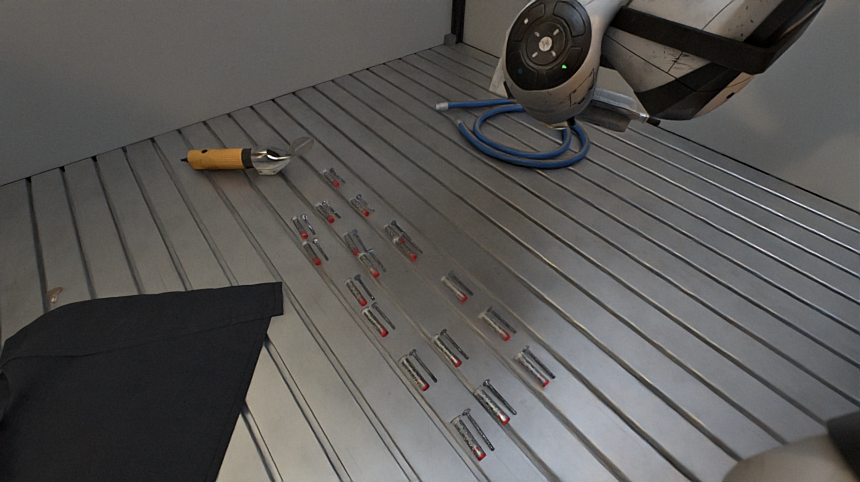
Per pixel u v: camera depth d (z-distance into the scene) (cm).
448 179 74.4
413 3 106.0
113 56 73.4
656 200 69.6
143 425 44.0
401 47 112.0
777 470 10.2
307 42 94.4
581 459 41.3
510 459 41.4
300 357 49.6
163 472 40.8
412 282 57.6
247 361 49.2
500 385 46.9
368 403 45.6
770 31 24.7
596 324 52.5
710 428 43.3
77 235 65.9
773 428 43.3
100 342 51.1
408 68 108.8
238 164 73.7
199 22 78.5
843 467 9.0
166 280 58.4
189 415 44.7
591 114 47.6
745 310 53.7
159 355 49.9
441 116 90.6
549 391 46.3
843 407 44.7
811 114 65.7
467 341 50.9
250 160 73.0
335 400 45.9
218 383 47.3
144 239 64.3
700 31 27.3
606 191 72.5
